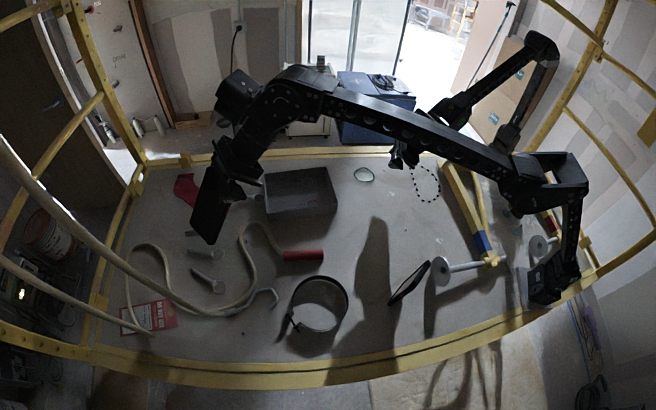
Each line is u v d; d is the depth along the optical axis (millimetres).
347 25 1744
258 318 491
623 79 657
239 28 1522
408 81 3098
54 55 1078
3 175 765
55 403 567
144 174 749
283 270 568
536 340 1000
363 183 756
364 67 2091
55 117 831
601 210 1035
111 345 394
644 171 627
